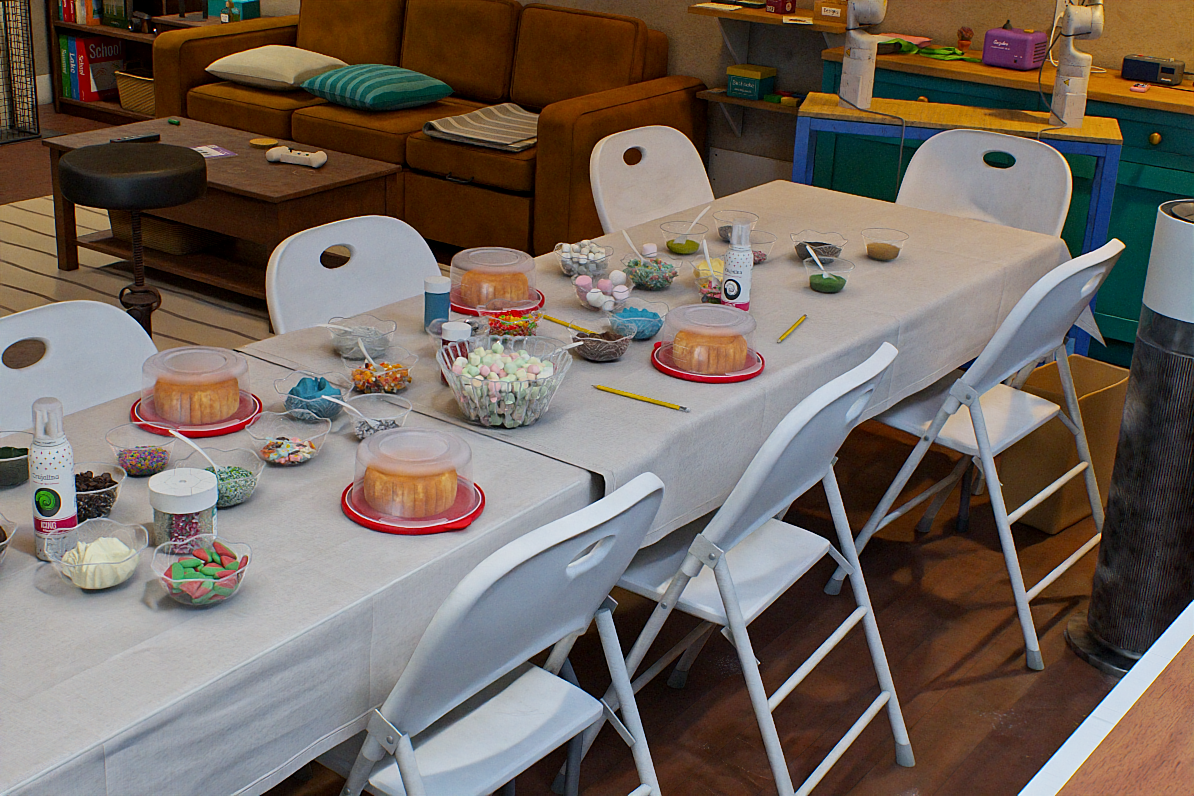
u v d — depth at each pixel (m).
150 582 2.123
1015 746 3.231
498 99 6.545
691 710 3.297
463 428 2.649
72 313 2.834
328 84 6.337
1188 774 1.736
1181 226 3.215
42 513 2.136
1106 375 4.268
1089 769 1.735
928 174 4.570
